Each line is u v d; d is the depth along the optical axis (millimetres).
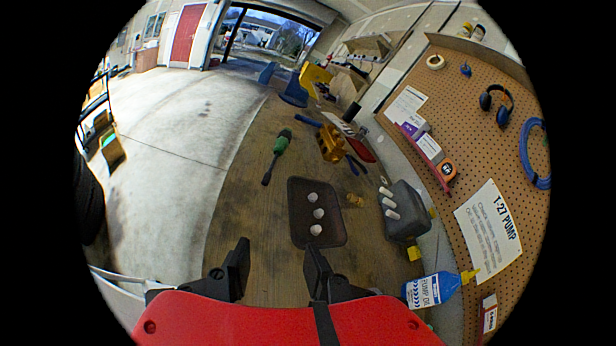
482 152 217
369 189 458
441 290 141
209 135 1296
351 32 1657
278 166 310
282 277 170
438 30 257
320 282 69
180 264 519
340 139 388
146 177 617
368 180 496
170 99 1189
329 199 303
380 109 775
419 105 505
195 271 562
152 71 1145
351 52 1344
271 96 554
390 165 664
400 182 363
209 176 1045
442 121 388
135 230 368
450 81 316
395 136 638
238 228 185
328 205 295
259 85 2993
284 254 196
